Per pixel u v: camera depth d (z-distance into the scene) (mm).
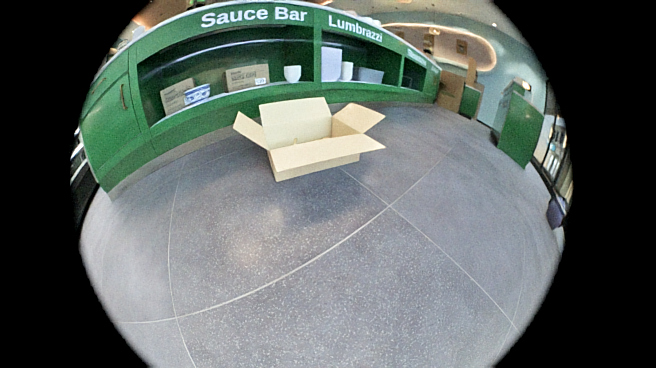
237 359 108
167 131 505
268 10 408
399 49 1009
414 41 2960
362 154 595
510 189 426
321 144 407
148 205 347
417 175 494
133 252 189
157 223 298
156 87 439
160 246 244
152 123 445
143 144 421
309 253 290
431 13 1706
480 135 1256
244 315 182
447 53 2351
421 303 190
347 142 418
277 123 563
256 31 732
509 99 633
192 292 188
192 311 156
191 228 309
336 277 251
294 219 355
